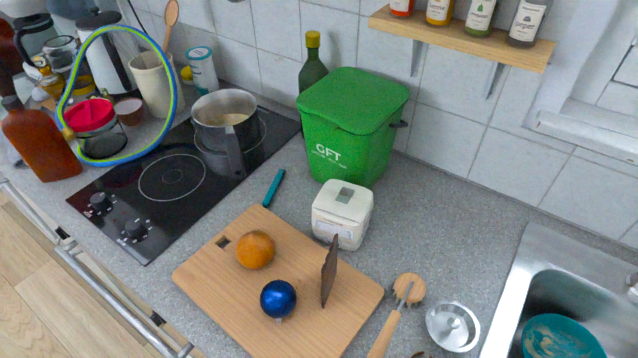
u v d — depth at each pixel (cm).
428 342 56.9
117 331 148.0
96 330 148.4
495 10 53.6
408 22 60.7
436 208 75.9
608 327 65.5
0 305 156.4
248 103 94.8
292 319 58.5
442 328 57.9
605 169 62.2
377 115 64.6
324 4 75.3
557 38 54.8
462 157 78.3
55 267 169.5
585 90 62.8
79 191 80.5
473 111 70.3
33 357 140.9
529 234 70.3
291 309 56.2
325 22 77.9
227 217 75.3
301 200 78.2
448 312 59.7
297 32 84.1
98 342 144.9
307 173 83.9
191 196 78.8
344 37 77.4
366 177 73.6
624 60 57.1
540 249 67.8
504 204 76.3
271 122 96.8
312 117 65.6
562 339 69.7
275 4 82.8
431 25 59.7
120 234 72.0
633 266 64.8
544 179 70.1
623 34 55.0
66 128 78.4
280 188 80.7
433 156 82.8
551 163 67.3
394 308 61.0
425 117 77.7
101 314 153.2
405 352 56.0
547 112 62.3
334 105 67.0
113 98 104.9
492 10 52.9
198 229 73.3
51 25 109.0
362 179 73.1
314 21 79.4
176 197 78.7
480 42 55.2
